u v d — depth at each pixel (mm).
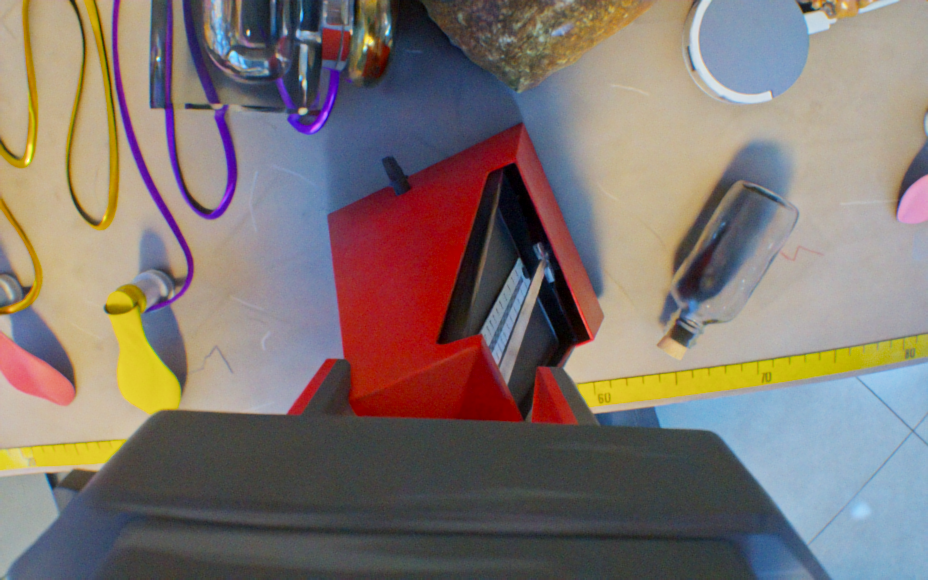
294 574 64
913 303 347
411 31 311
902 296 346
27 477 1261
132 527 68
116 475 73
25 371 344
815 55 312
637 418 1162
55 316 353
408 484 77
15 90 318
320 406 122
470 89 318
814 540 1432
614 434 93
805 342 354
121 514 70
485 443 88
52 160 328
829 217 334
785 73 299
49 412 370
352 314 180
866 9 300
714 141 324
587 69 315
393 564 67
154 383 347
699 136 324
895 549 1445
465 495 76
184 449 81
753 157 326
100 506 69
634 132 324
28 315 353
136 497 71
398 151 327
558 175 330
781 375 358
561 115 322
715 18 292
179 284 347
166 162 329
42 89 317
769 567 76
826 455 1370
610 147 326
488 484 78
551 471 82
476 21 259
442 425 92
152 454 79
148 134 325
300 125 321
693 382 360
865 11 304
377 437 87
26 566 72
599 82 317
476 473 80
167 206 335
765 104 319
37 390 355
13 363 340
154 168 330
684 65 314
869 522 1422
